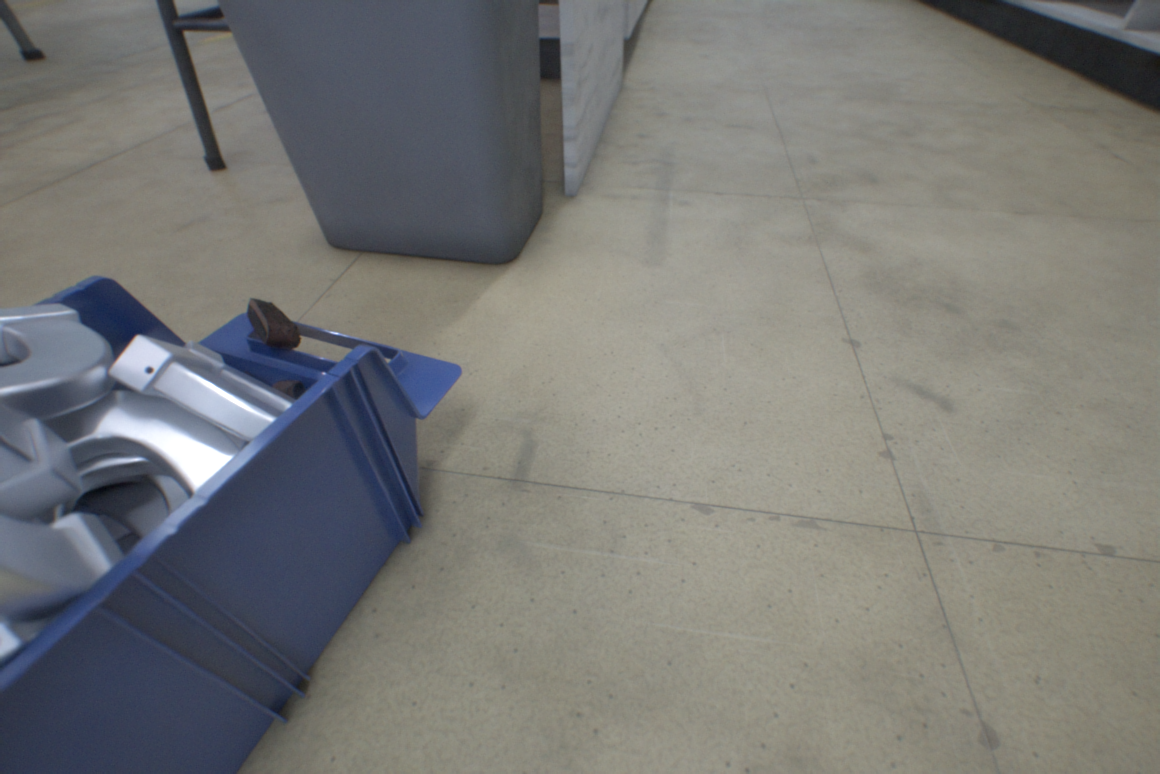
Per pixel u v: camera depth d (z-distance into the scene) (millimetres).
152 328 358
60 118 1066
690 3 2261
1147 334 555
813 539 376
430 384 367
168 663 215
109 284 328
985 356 527
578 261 660
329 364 368
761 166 895
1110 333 556
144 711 211
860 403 477
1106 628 331
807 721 293
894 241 702
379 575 354
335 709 296
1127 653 320
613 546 371
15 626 215
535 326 560
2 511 200
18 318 271
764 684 306
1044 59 1505
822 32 1790
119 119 1063
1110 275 642
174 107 1125
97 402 255
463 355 524
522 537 376
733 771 276
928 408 473
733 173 872
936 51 1576
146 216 745
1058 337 550
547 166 890
